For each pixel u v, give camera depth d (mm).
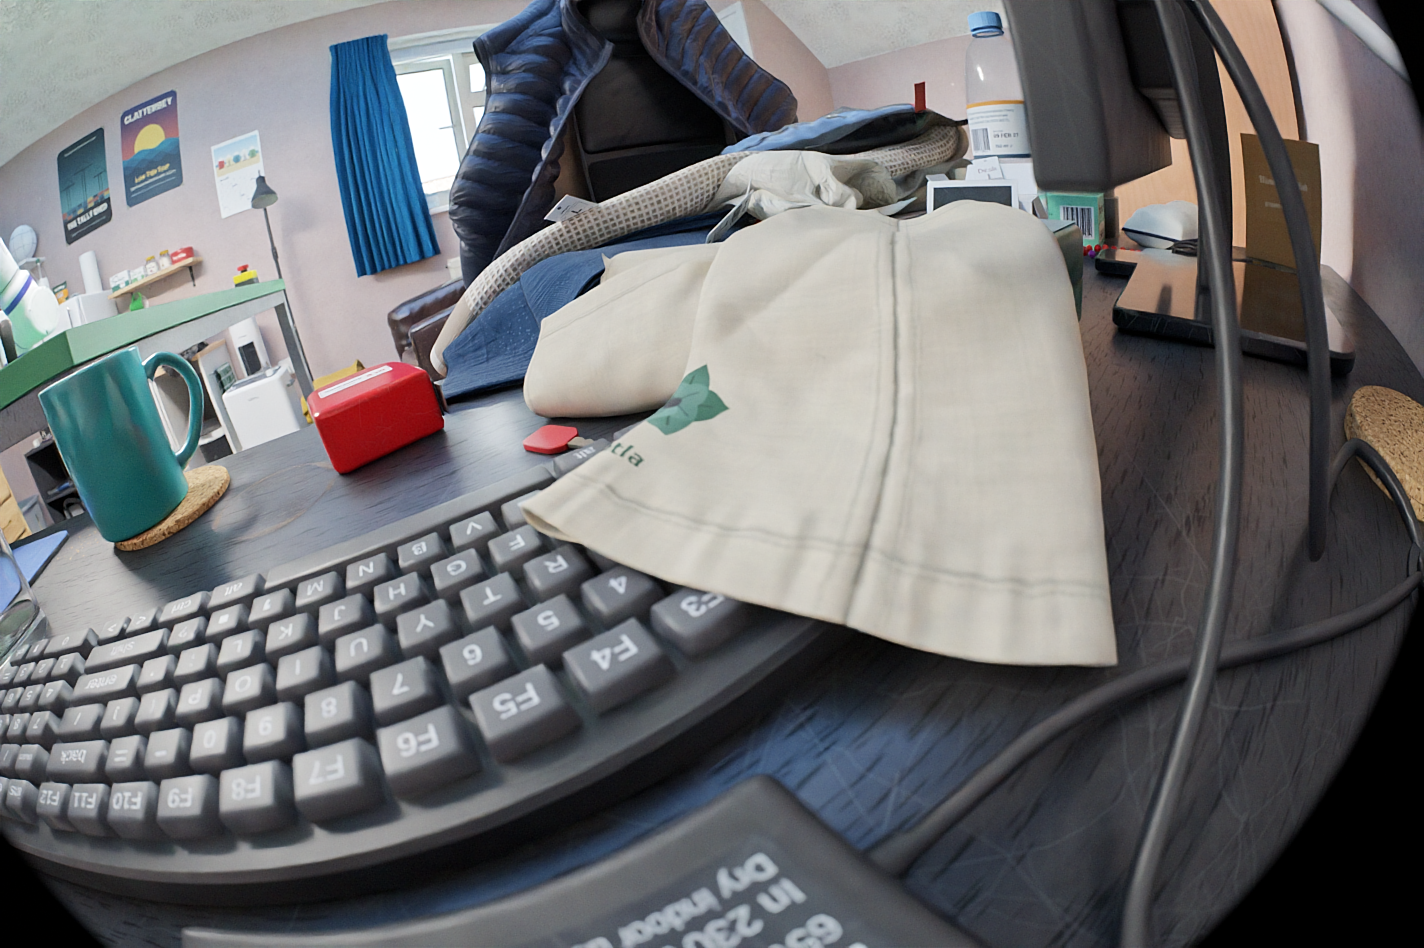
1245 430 90
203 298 611
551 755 66
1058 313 122
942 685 75
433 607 101
